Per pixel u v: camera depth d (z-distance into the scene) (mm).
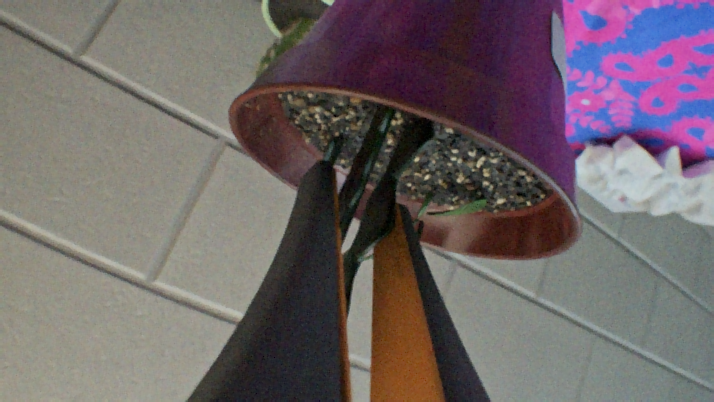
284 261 65
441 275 632
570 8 285
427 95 72
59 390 406
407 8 89
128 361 441
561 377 728
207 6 516
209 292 487
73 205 433
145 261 460
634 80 320
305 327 52
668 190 417
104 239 444
